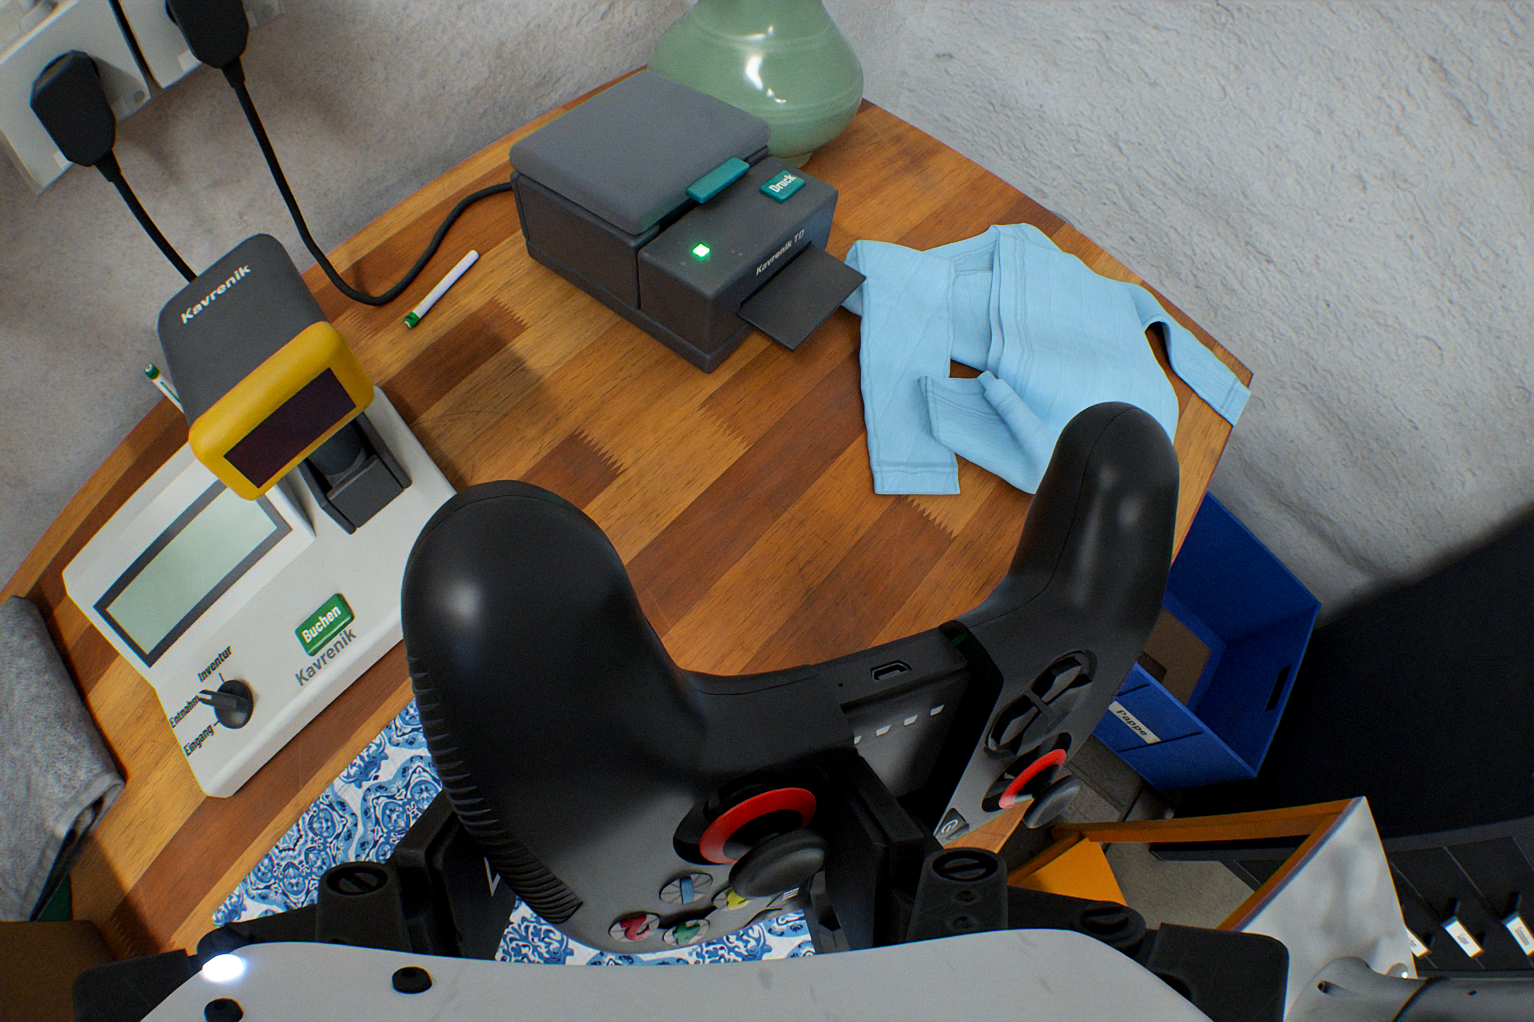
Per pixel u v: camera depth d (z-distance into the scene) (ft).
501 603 0.267
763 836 0.342
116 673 0.985
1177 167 2.653
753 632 1.198
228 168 1.164
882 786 0.368
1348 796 2.272
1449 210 1.685
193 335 0.632
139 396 1.298
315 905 0.240
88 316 1.035
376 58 1.295
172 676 0.927
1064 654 0.428
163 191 1.042
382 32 1.248
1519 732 1.429
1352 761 2.407
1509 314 1.683
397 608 1.048
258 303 0.658
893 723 0.422
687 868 0.365
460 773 0.284
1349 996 1.111
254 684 0.953
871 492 1.333
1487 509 2.253
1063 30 2.556
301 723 0.990
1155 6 2.160
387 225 1.525
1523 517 2.067
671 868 0.358
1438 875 1.677
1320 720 2.885
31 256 0.802
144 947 0.763
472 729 0.275
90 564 0.792
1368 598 3.295
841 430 1.384
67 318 0.980
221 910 0.843
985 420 1.391
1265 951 0.196
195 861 0.873
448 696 0.271
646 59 2.053
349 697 1.063
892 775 0.464
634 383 1.383
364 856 0.948
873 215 1.664
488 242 1.517
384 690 1.078
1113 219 3.140
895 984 0.169
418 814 0.996
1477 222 1.601
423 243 1.504
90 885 0.780
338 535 1.085
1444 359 2.108
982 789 0.493
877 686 0.411
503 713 0.274
